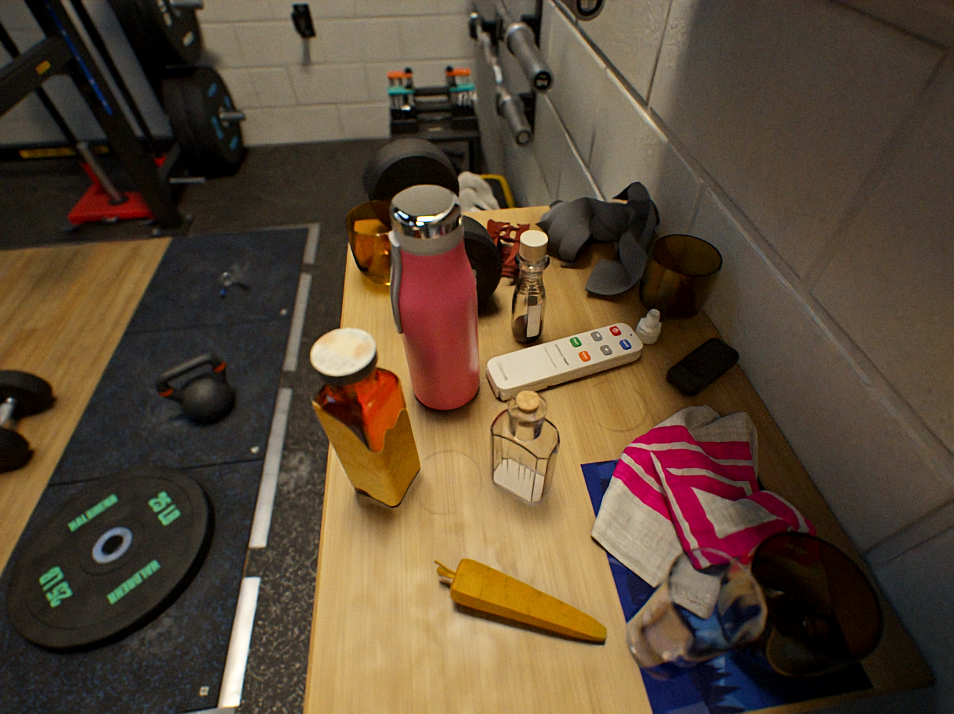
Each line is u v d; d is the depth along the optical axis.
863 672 0.345
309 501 1.365
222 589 1.201
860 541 0.403
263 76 2.534
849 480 0.408
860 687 0.340
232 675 1.085
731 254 0.537
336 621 0.365
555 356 0.514
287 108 2.671
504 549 0.401
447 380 0.449
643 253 0.597
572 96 1.042
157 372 1.658
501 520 0.417
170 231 2.209
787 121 0.435
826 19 0.383
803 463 0.460
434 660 0.348
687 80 0.590
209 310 1.863
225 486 1.382
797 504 0.429
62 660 1.100
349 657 0.349
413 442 0.405
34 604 1.132
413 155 0.605
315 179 2.546
